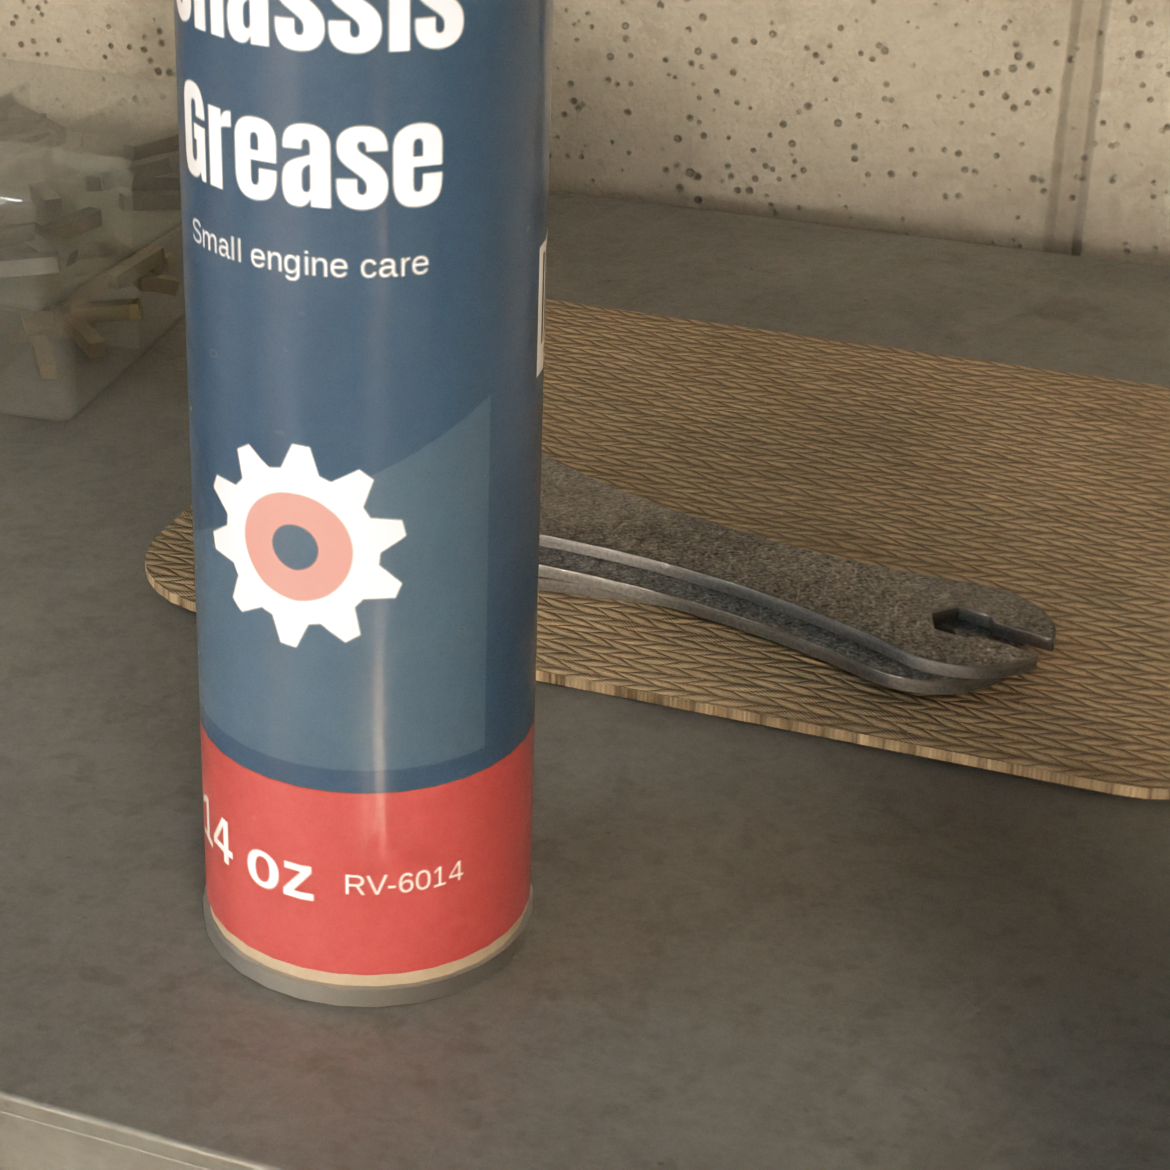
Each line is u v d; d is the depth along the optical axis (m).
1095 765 0.485
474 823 0.419
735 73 0.766
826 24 0.749
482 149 0.371
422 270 0.374
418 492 0.389
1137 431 0.617
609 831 0.472
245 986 0.432
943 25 0.736
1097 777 0.481
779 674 0.516
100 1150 0.404
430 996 0.428
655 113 0.780
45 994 0.431
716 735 0.502
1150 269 0.721
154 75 0.843
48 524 0.587
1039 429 0.619
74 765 0.495
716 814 0.477
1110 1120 0.400
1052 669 0.517
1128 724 0.498
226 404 0.392
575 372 0.653
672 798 0.482
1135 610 0.538
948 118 0.746
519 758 0.424
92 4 0.841
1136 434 0.616
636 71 0.778
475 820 0.419
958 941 0.441
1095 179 0.737
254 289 0.380
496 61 0.367
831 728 0.498
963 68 0.739
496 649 0.408
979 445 0.611
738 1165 0.391
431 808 0.413
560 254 0.737
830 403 0.634
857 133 0.758
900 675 0.503
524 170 0.379
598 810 0.479
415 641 0.399
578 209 0.771
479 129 0.369
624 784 0.487
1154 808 0.477
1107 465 0.601
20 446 0.625
